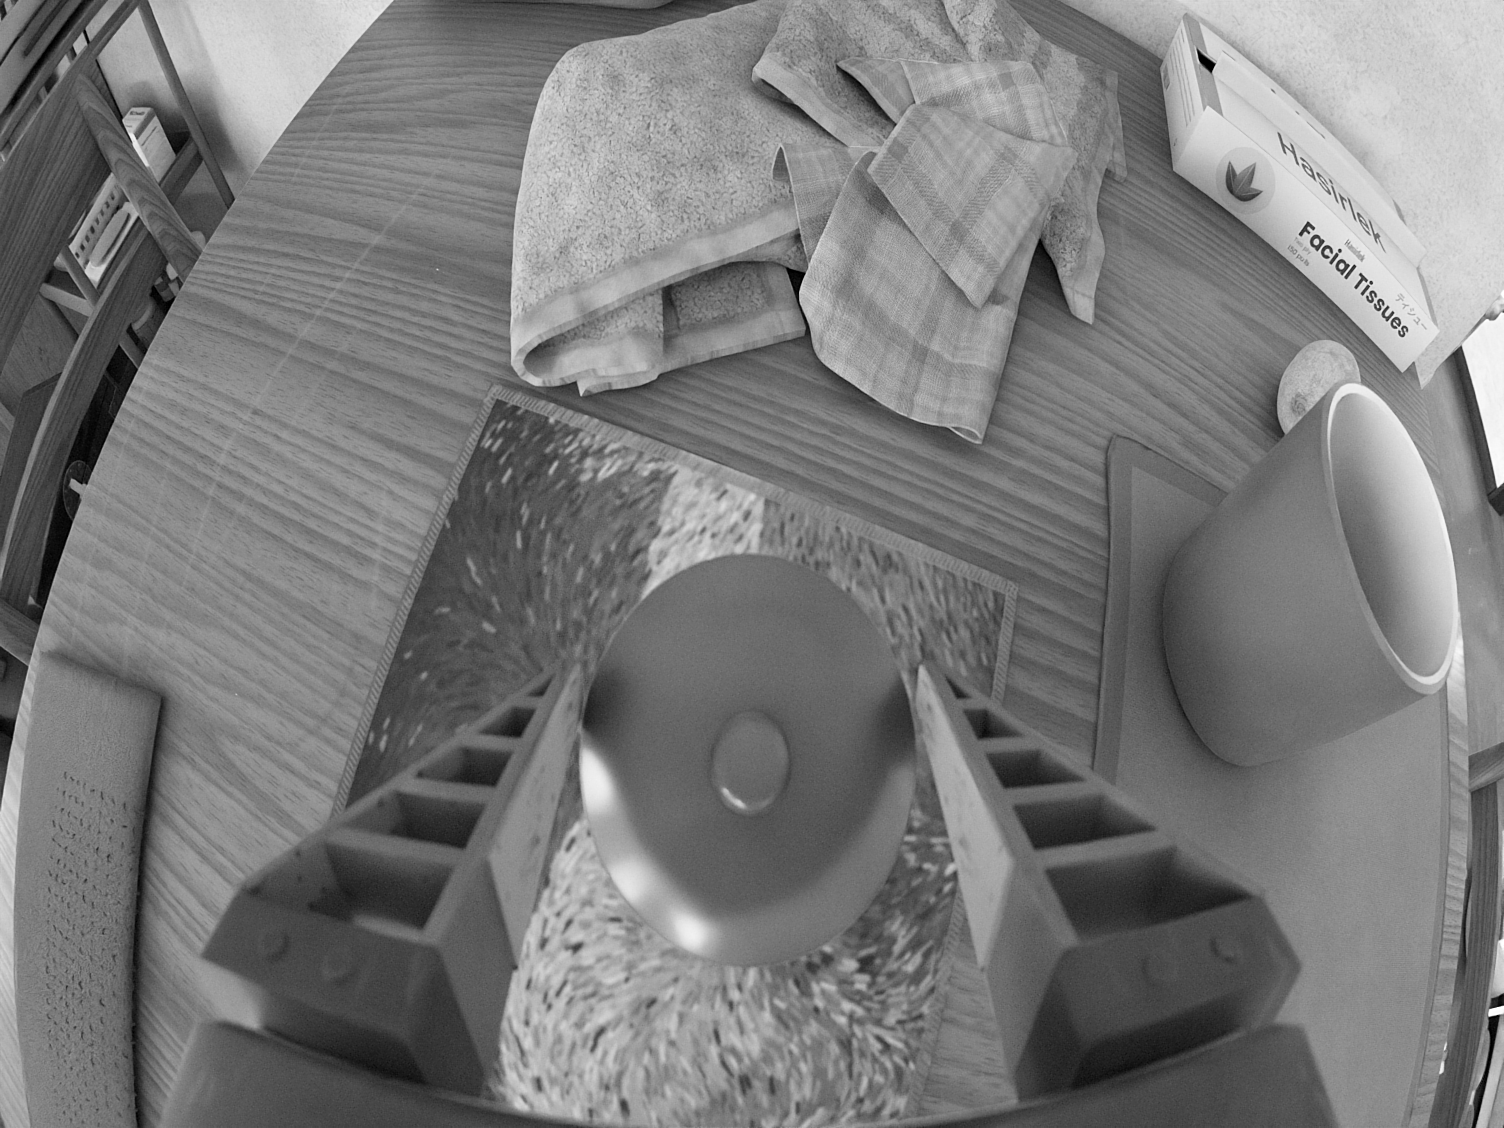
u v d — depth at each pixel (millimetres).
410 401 223
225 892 162
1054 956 71
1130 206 290
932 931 180
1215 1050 51
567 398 227
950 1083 166
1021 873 84
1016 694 205
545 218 222
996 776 104
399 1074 61
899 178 226
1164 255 281
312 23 535
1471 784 347
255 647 189
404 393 224
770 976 173
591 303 215
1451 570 126
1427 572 138
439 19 306
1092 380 249
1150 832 86
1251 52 322
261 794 174
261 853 168
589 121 219
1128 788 196
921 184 229
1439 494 263
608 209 221
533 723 118
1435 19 190
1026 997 78
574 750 189
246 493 206
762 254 236
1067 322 257
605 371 218
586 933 173
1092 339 256
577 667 140
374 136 270
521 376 221
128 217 591
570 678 136
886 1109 162
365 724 185
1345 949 176
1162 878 86
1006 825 92
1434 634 129
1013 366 246
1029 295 260
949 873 185
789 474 223
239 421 216
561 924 173
